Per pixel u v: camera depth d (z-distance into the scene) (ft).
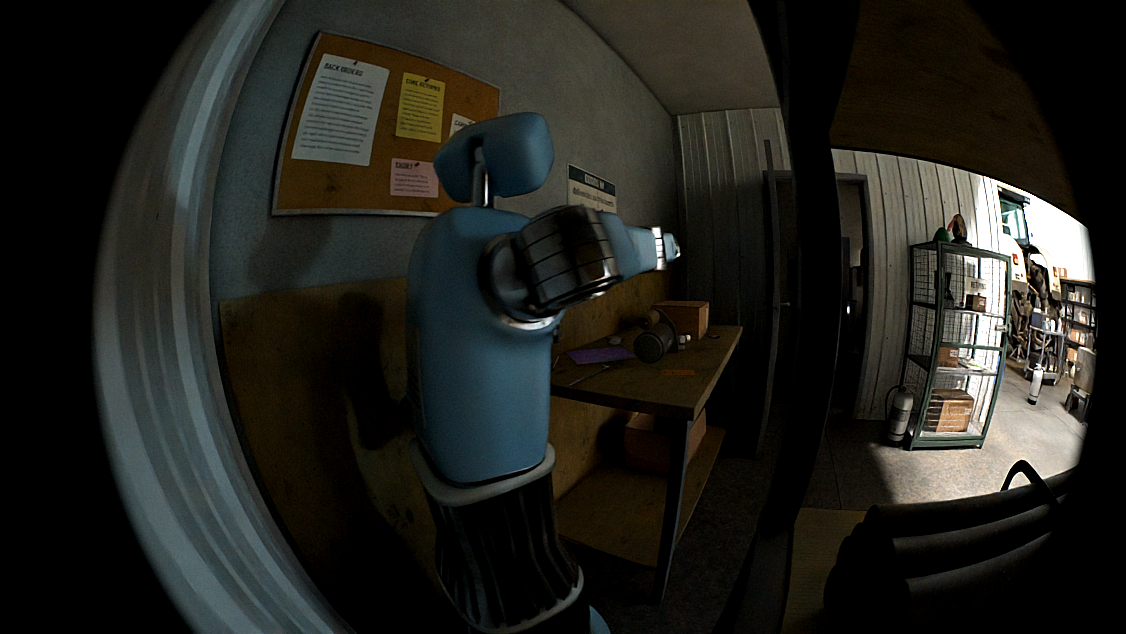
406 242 2.371
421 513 2.472
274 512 1.244
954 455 3.721
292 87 1.108
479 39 2.505
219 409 0.814
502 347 1.245
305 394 1.632
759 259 8.024
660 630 2.568
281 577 0.570
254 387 1.266
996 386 3.056
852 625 0.402
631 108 5.975
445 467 1.217
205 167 0.516
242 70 0.512
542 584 1.498
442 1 1.907
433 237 1.155
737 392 8.876
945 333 5.154
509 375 1.297
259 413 1.283
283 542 1.009
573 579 1.682
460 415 1.179
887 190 5.622
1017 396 3.944
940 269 4.003
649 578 3.469
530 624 1.377
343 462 1.861
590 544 3.440
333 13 1.045
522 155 1.381
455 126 2.534
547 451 1.627
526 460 1.408
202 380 0.623
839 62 0.503
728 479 5.612
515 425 1.338
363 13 1.291
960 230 3.897
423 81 2.092
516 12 2.823
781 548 1.175
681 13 3.730
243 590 0.227
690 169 8.529
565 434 4.568
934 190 4.669
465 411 1.187
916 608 0.214
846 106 0.730
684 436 2.574
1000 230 3.230
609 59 5.035
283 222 1.408
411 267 1.391
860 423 6.691
